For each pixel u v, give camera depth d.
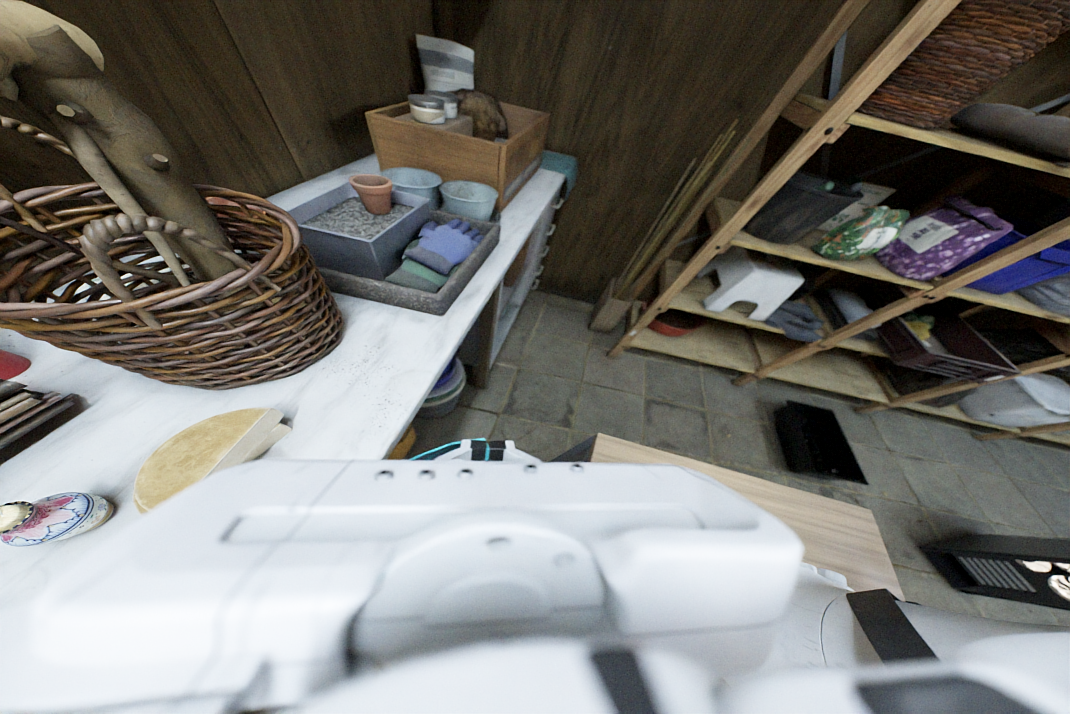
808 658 0.220
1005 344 1.421
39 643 0.056
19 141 0.385
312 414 0.390
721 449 1.487
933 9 0.536
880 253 1.077
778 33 0.892
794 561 0.081
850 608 0.222
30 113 0.385
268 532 0.082
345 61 0.762
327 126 0.781
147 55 0.457
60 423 0.338
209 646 0.059
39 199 0.304
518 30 0.987
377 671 0.838
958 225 0.908
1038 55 0.841
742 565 0.077
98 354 0.297
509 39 1.010
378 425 0.394
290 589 0.064
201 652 0.059
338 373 0.435
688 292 1.399
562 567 0.079
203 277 0.376
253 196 0.358
